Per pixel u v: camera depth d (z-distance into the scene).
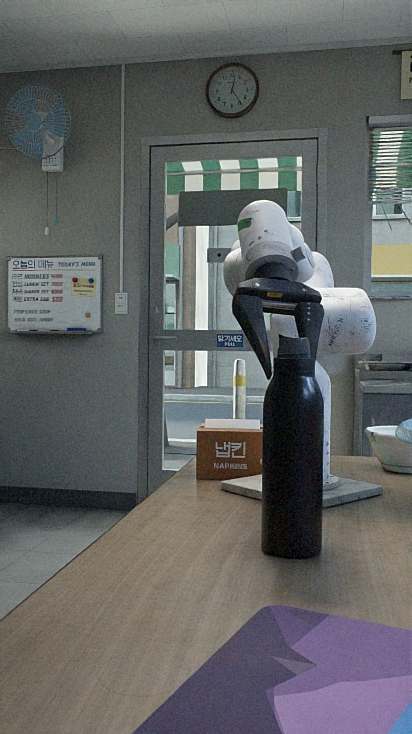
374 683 0.471
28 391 4.096
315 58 3.723
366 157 3.734
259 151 3.805
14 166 4.080
